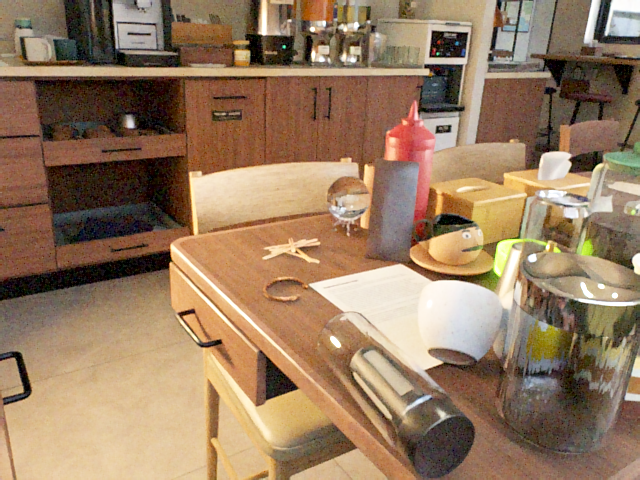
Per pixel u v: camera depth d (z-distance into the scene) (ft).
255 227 3.281
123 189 9.389
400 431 1.455
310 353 2.030
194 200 3.540
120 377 5.813
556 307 1.445
